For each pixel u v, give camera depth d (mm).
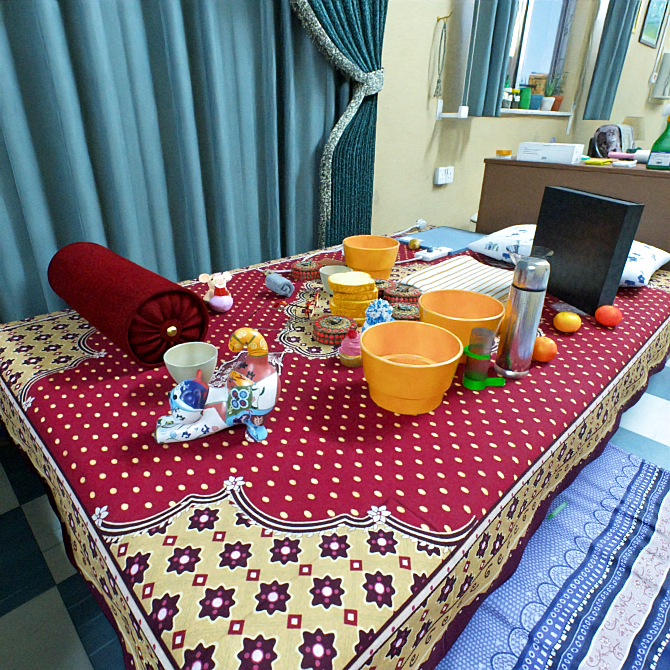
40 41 1127
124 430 768
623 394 1117
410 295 1229
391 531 586
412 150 2332
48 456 747
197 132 1473
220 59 1428
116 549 572
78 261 1115
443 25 2139
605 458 1342
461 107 2260
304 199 1850
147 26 1264
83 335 1090
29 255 1232
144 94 1289
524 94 2969
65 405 829
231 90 1486
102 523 606
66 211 1289
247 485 657
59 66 1123
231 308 1259
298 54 1629
